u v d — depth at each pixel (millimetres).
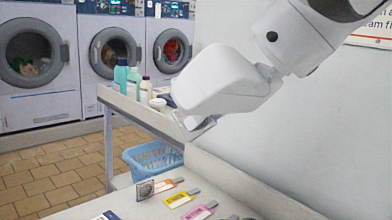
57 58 2715
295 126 675
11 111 2617
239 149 816
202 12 839
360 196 588
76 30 2814
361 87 555
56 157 2639
